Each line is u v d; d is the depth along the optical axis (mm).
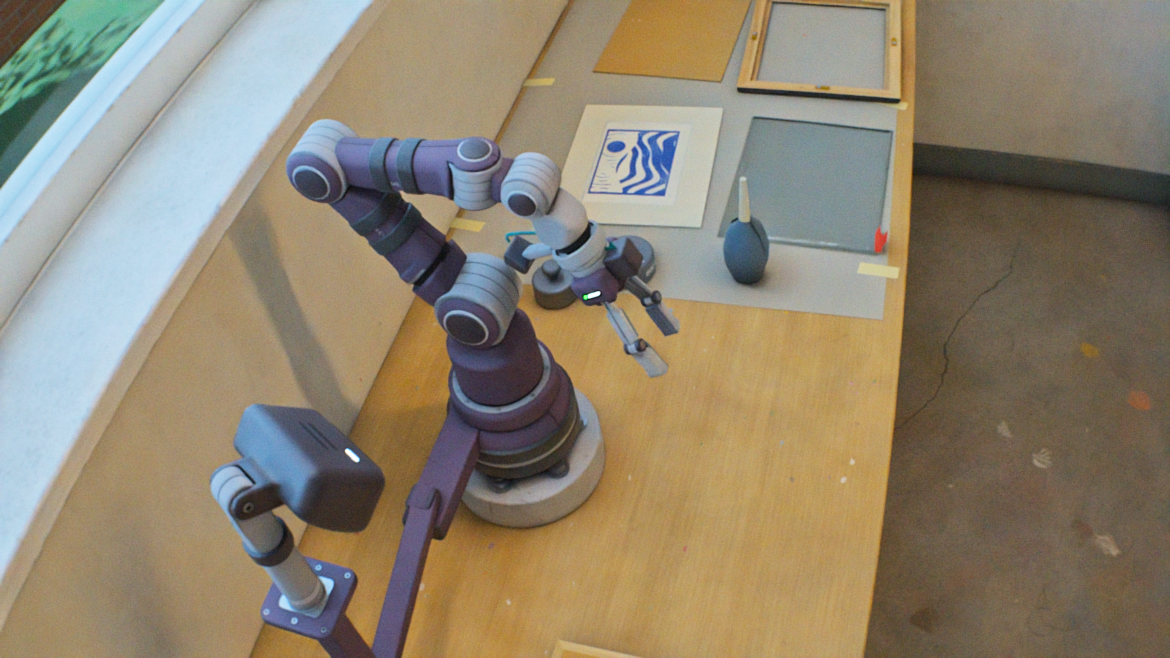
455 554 1071
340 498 619
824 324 1217
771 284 1272
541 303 1294
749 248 1228
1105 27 2218
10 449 710
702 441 1129
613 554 1047
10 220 824
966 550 1946
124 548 811
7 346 794
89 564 764
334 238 1134
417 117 1300
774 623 967
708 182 1412
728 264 1259
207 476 933
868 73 1547
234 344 964
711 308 1259
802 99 1520
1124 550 1867
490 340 943
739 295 1267
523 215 825
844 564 999
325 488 605
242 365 981
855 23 1649
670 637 974
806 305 1240
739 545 1033
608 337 1250
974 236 2531
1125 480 1978
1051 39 2299
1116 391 2137
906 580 1926
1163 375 2141
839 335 1202
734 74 1585
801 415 1133
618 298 1292
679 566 1027
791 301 1248
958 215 2590
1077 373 2191
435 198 1381
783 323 1227
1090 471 2012
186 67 1039
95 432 734
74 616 743
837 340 1197
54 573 720
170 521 877
